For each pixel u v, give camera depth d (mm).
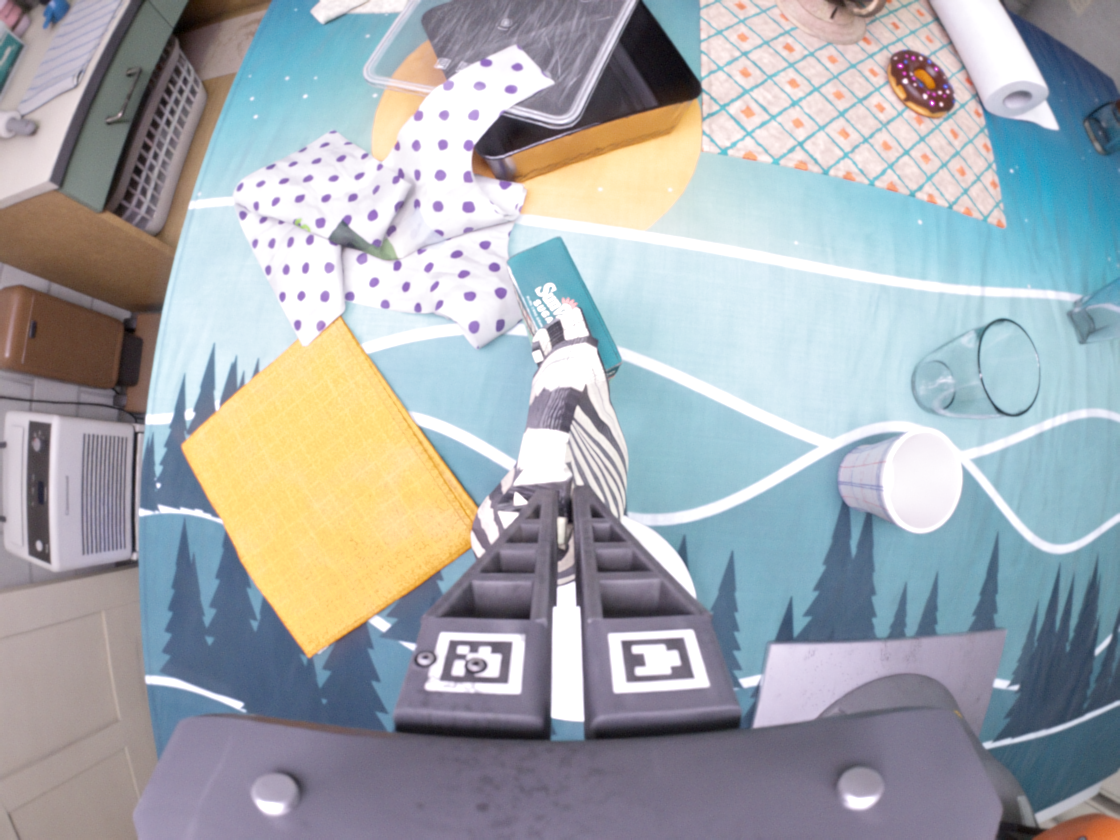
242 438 505
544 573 107
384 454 500
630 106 535
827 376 512
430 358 522
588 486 160
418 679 76
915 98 503
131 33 656
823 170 526
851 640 486
